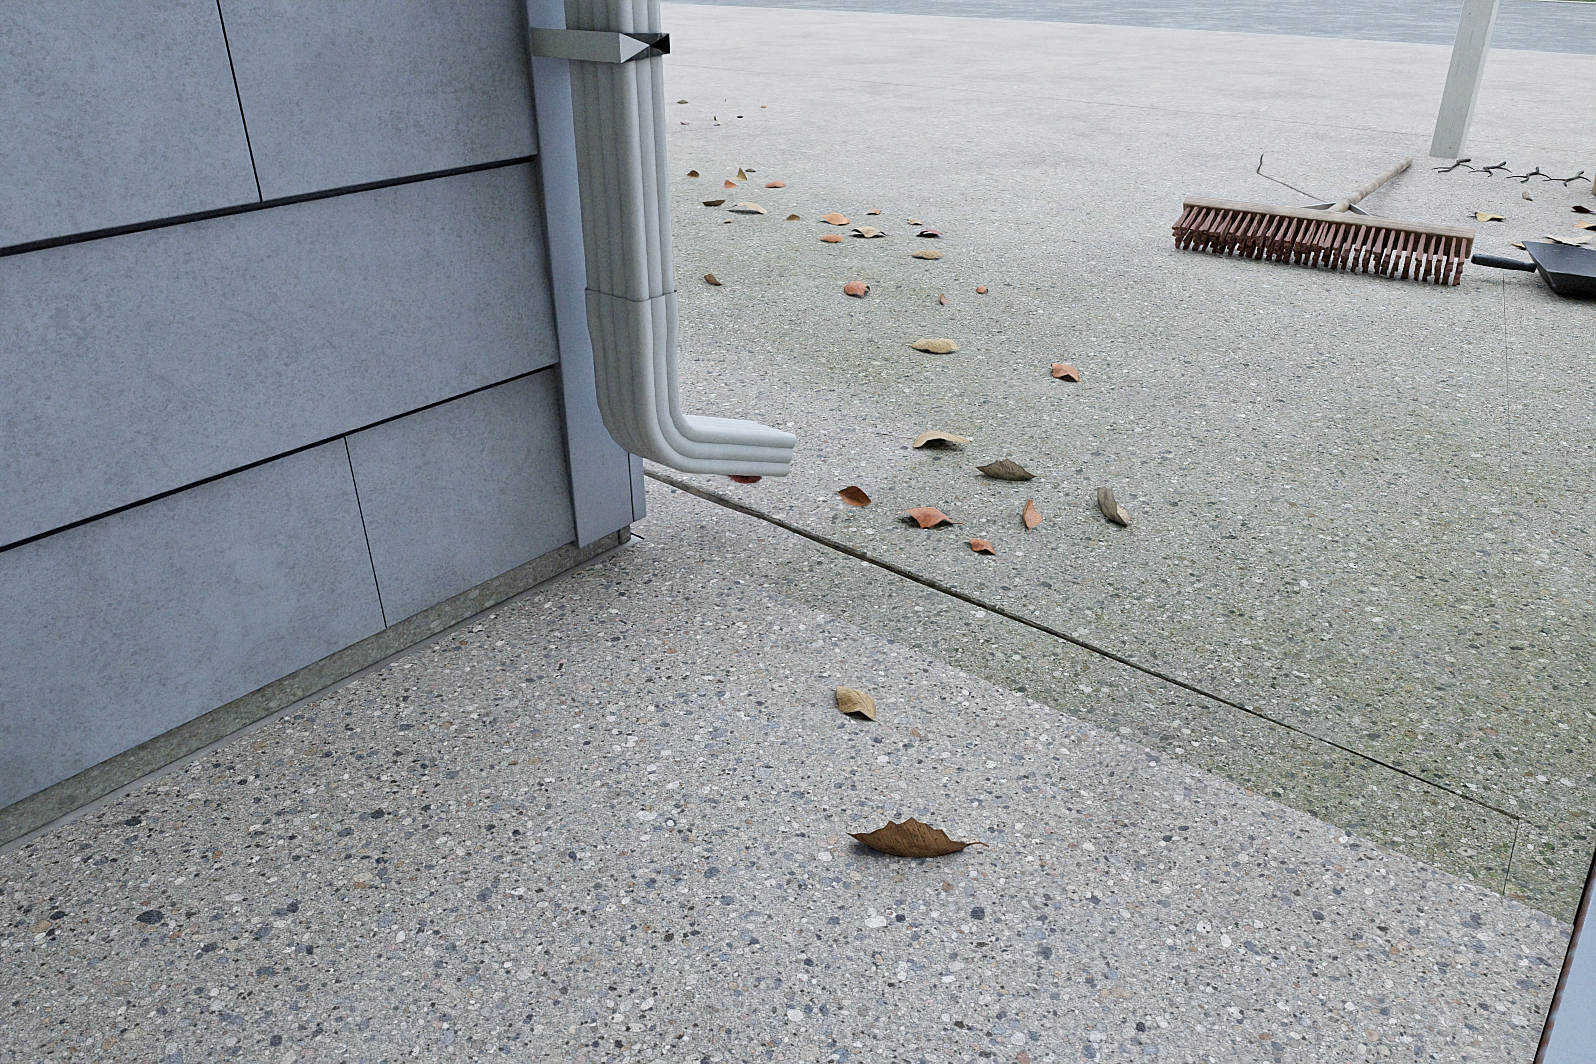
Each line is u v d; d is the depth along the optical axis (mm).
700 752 1018
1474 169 3605
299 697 1084
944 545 1363
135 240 851
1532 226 2891
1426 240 2408
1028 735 1039
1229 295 2309
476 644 1171
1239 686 1108
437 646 1168
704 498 1495
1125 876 883
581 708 1075
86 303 836
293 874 883
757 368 1915
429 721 1057
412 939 827
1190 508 1452
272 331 950
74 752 920
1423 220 2939
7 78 756
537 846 912
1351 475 1541
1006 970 803
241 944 821
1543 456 1600
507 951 817
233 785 976
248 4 862
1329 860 897
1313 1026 760
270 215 924
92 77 794
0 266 788
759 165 3589
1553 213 3033
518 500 1211
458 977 797
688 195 3177
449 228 1054
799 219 2910
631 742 1030
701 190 3239
